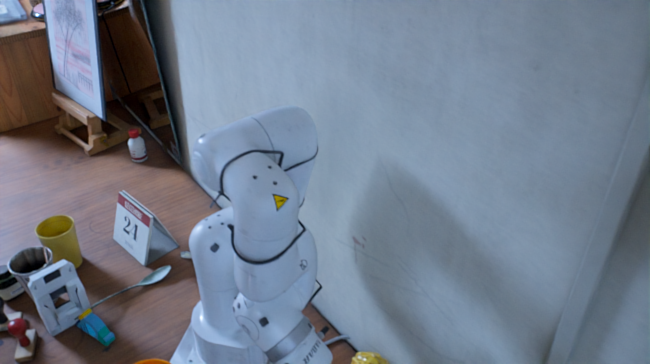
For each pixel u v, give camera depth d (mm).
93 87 1478
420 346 866
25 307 1123
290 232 690
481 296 706
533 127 552
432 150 684
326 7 756
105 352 1037
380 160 779
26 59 1639
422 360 876
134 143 1494
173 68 1326
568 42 490
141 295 1147
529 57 527
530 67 530
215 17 1045
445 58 614
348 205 893
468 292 724
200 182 1463
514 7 522
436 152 680
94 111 1516
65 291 1067
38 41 1635
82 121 1521
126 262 1223
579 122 509
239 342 939
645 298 517
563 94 512
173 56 1297
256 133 716
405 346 903
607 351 575
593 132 501
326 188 931
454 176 669
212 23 1065
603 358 582
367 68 731
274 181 658
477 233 671
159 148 1583
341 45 759
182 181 1458
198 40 1147
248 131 714
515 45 535
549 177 557
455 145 649
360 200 858
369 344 1004
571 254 569
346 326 1055
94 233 1299
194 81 1245
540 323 638
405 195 761
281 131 731
